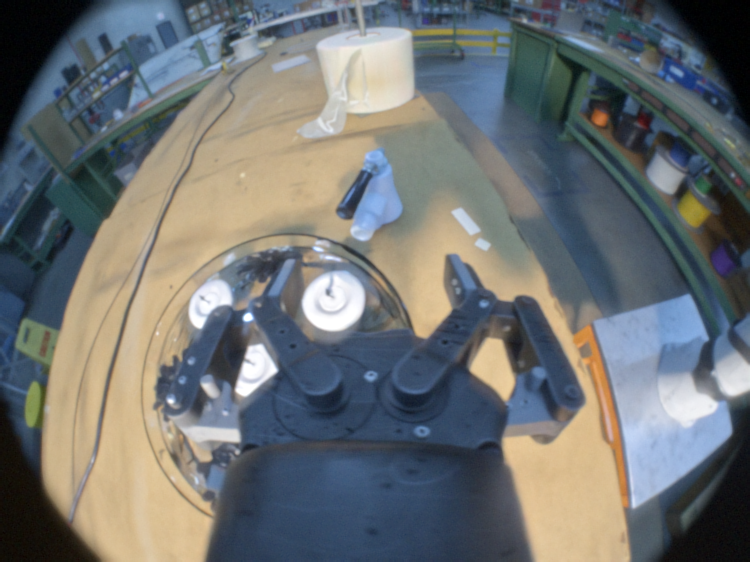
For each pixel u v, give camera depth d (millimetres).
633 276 1198
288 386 78
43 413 727
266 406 72
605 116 1458
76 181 1521
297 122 621
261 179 481
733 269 717
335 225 392
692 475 563
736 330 188
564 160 1764
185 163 612
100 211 1833
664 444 276
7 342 761
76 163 1319
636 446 294
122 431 247
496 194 396
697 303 1022
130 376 292
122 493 198
